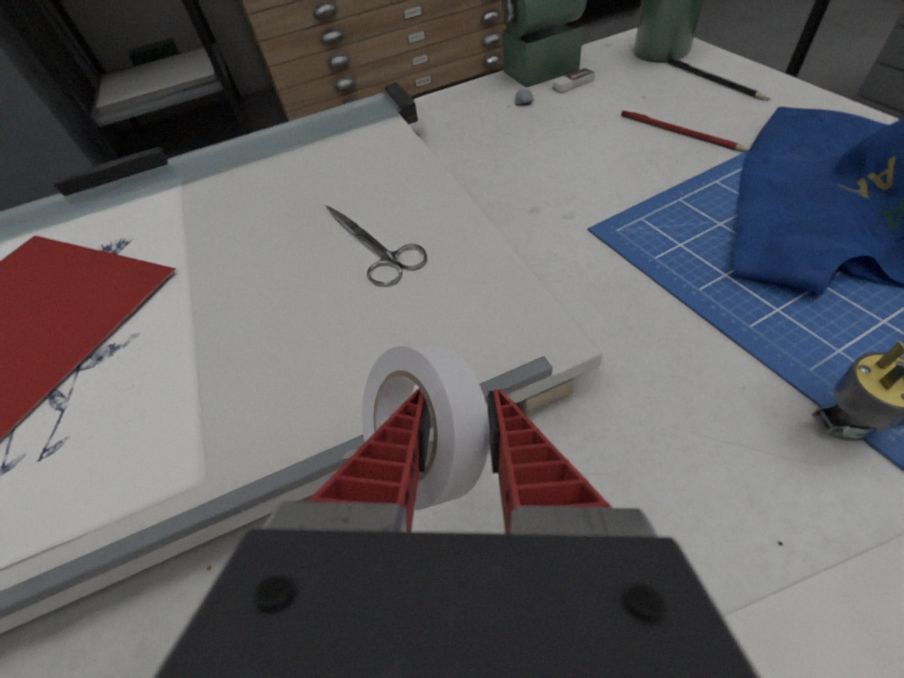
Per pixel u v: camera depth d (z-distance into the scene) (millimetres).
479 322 347
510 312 350
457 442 153
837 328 352
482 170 550
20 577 269
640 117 571
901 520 269
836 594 250
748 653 239
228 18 2414
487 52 2199
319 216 459
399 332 351
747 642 242
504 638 66
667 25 630
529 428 150
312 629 68
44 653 281
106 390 350
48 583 255
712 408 327
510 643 66
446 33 2070
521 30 624
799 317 362
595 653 64
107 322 391
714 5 2653
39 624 292
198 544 282
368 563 80
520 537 86
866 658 232
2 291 439
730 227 435
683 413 327
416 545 84
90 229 493
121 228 489
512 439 145
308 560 80
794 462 297
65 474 307
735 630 246
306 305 382
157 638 278
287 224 457
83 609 294
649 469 305
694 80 623
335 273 402
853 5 2427
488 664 63
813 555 264
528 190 514
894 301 361
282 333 365
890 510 273
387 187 476
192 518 268
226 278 416
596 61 696
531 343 329
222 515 270
